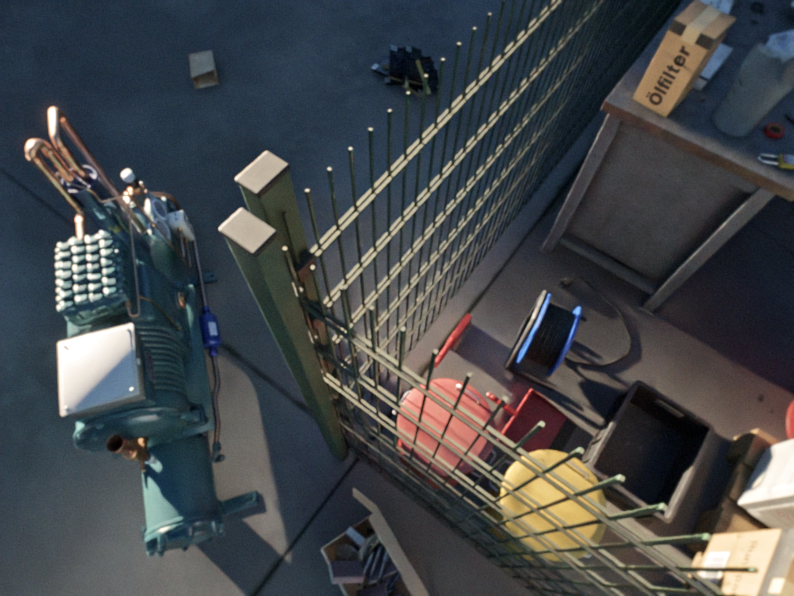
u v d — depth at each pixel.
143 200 2.019
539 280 2.331
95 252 1.522
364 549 1.735
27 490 1.930
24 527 1.873
